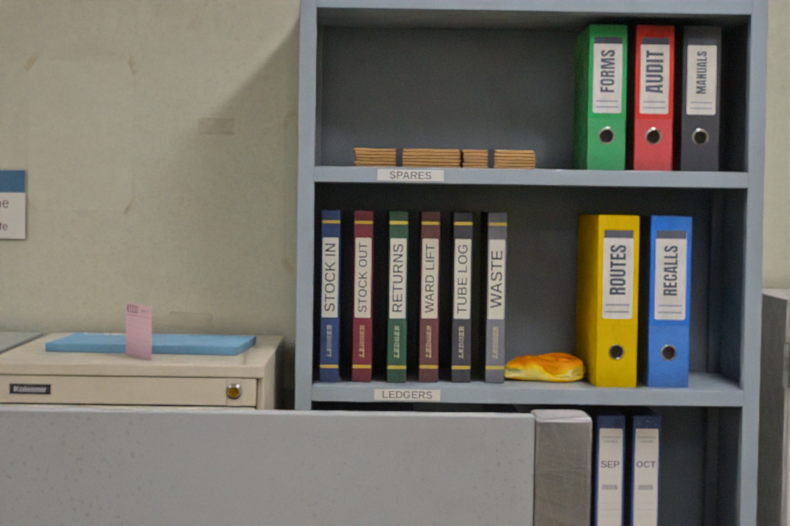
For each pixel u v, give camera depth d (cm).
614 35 314.9
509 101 344.7
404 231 316.5
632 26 334.0
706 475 345.6
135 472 75.4
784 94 347.7
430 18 324.8
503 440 75.5
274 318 348.3
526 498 75.6
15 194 346.2
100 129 346.4
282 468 75.4
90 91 346.1
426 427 75.4
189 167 346.9
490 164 315.8
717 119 315.8
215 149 346.8
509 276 346.1
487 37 344.2
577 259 343.2
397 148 315.5
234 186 347.2
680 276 315.5
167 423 75.3
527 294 346.3
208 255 347.7
